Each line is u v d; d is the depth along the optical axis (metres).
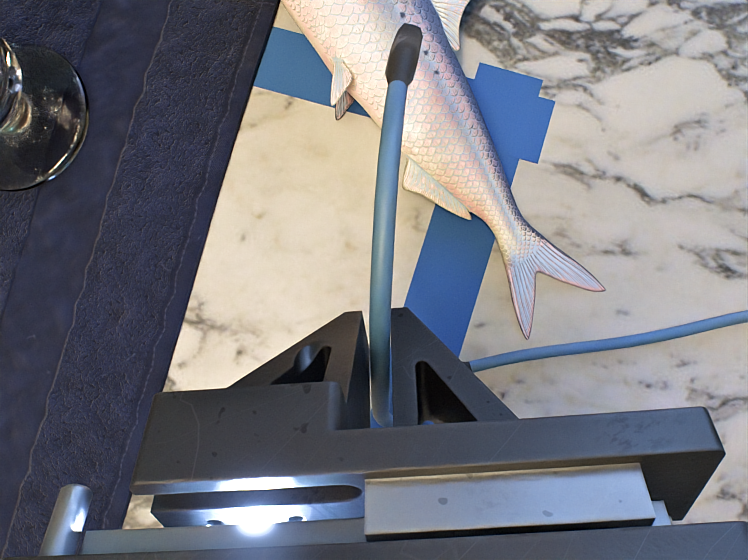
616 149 0.262
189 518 0.102
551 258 0.256
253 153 0.272
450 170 0.250
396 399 0.127
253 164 0.271
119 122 0.272
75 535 0.094
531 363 0.257
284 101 0.272
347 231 0.266
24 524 0.261
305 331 0.264
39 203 0.271
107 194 0.270
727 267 0.255
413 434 0.093
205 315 0.267
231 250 0.269
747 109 0.260
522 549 0.081
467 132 0.250
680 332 0.250
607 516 0.085
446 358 0.134
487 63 0.268
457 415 0.132
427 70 0.246
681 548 0.079
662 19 0.265
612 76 0.264
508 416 0.122
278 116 0.272
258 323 0.266
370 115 0.255
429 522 0.087
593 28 0.266
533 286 0.257
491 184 0.251
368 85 0.244
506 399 0.257
